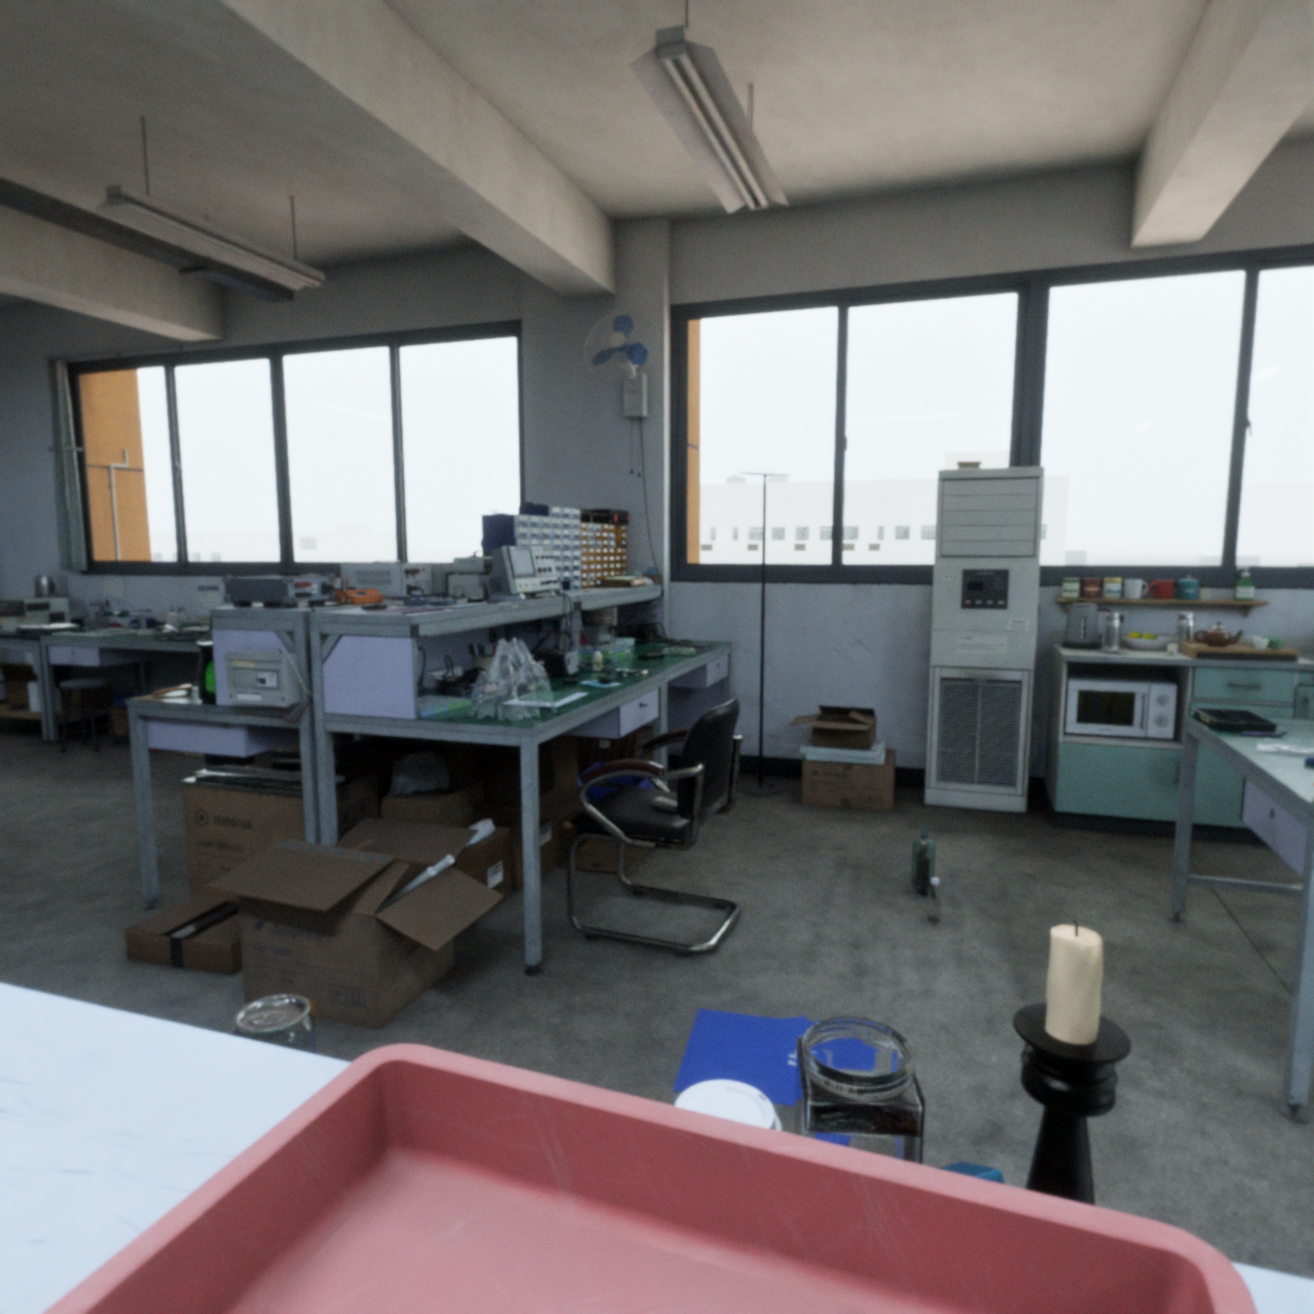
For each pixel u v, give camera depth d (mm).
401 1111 226
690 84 2767
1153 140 3784
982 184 4430
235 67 2640
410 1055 226
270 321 5923
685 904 3293
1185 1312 162
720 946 2945
